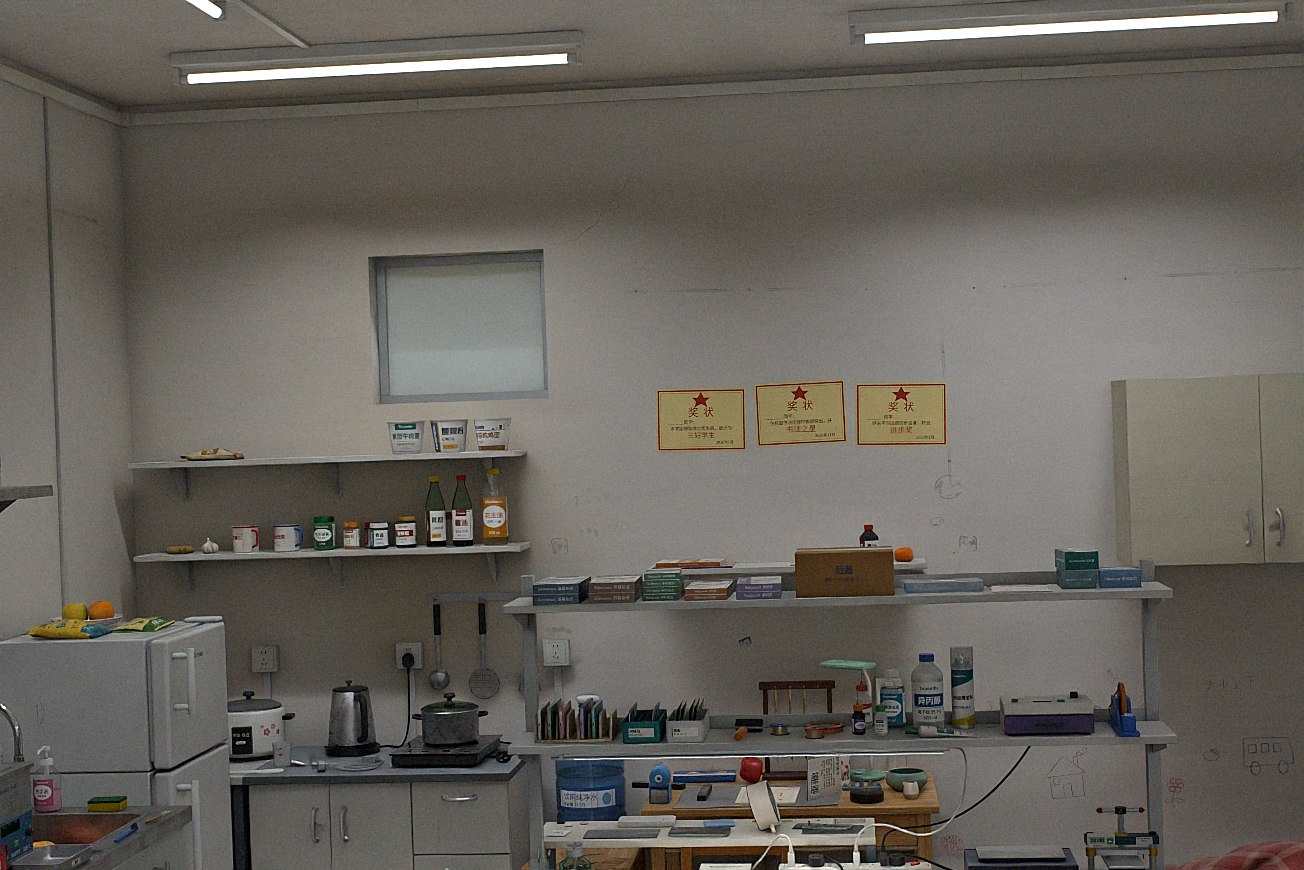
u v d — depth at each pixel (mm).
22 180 5695
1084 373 6160
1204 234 6116
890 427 6223
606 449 6322
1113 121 6142
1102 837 4197
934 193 6203
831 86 6214
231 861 5746
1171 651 6140
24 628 5606
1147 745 4352
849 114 6228
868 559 4224
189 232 6460
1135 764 6156
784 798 5815
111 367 6333
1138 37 5879
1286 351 6094
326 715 6428
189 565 6464
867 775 6075
